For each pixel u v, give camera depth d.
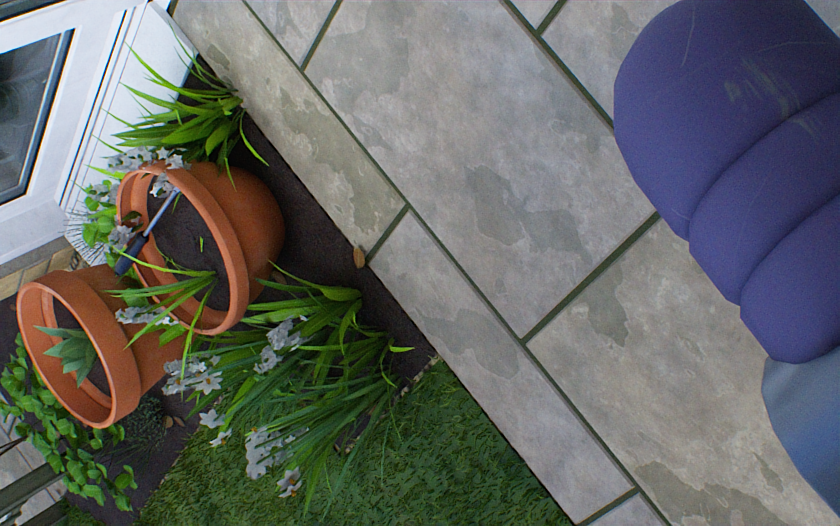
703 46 0.091
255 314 2.604
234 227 2.230
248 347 2.537
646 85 0.093
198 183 2.218
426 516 2.495
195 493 3.195
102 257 2.957
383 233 2.207
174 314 2.434
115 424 3.132
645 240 1.790
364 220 2.222
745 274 0.090
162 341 2.641
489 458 2.267
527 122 1.848
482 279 2.070
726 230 0.089
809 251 0.085
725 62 0.090
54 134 2.732
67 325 2.752
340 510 2.721
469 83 1.895
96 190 2.393
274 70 2.214
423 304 2.209
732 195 0.088
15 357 3.634
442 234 2.091
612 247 1.839
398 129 2.053
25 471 4.015
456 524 2.407
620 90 0.097
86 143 2.786
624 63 0.097
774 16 0.091
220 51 2.301
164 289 2.468
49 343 2.795
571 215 1.868
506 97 1.855
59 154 2.831
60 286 2.559
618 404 1.976
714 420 1.849
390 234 2.193
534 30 1.768
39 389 3.344
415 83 1.977
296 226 2.362
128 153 2.249
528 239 1.954
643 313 1.854
